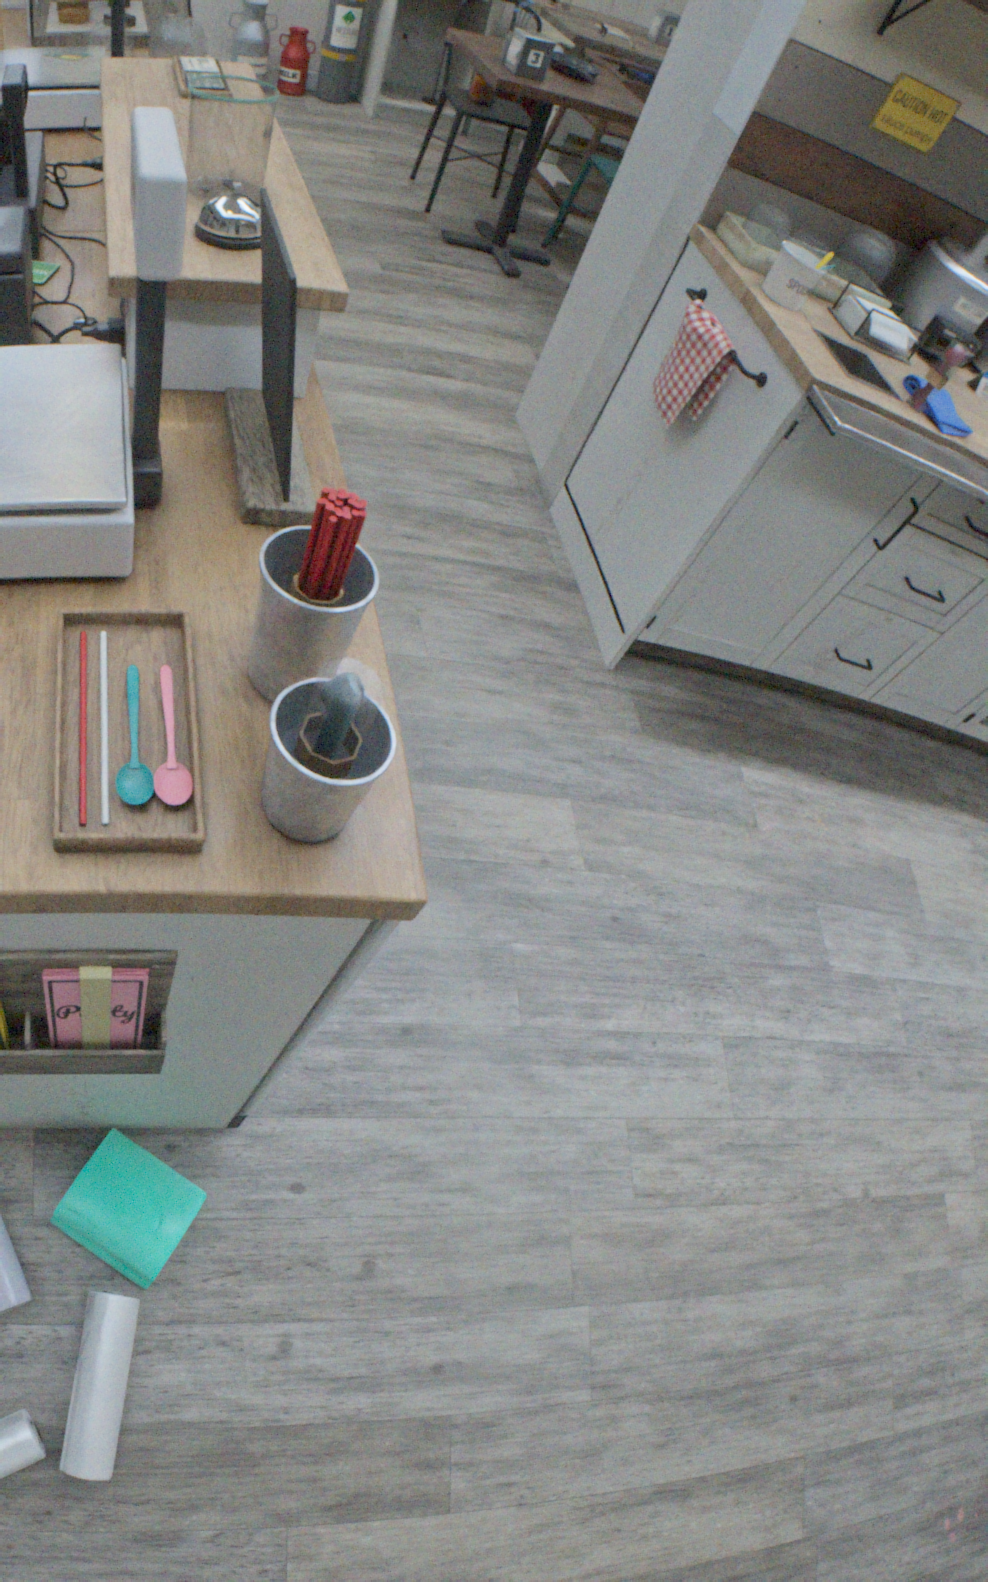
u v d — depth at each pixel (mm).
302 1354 1465
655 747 1714
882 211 810
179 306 673
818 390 886
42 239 866
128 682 676
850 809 1690
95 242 861
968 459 890
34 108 918
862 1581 1320
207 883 648
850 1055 1557
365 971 1603
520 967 1602
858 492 1070
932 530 1076
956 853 1671
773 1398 1415
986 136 600
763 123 755
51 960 771
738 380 1060
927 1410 1387
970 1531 1319
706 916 1625
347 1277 1490
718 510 1232
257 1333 1474
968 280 763
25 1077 1204
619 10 1870
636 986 1592
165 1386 1459
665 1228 1492
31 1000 874
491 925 1620
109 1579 1393
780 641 1525
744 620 1500
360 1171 1527
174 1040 1033
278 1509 1412
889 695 1583
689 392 1152
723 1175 1510
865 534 1158
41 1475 1432
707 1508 1378
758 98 723
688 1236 1488
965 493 966
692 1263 1477
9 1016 923
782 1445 1394
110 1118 1468
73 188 907
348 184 2329
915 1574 1311
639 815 1675
